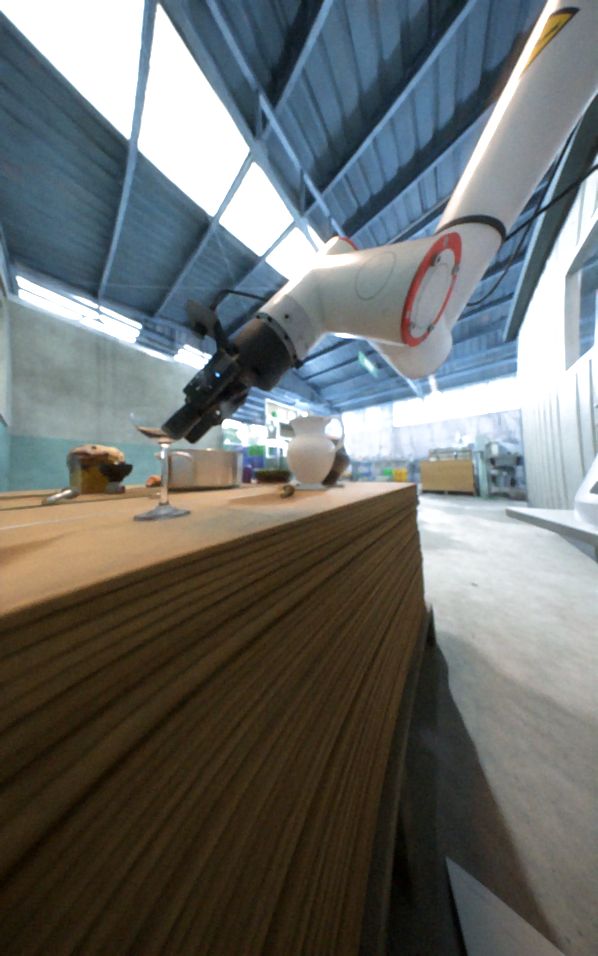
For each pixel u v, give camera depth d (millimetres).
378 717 350
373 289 202
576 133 1362
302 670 227
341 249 256
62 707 94
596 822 430
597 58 215
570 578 1186
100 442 2833
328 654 256
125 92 2492
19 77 2437
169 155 2853
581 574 1236
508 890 365
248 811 163
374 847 303
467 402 9315
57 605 93
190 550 136
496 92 2955
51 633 92
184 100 2545
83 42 2296
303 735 213
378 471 11486
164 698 119
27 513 301
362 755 300
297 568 218
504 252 4964
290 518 223
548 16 226
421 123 2990
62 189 3104
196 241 3820
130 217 3430
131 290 4698
